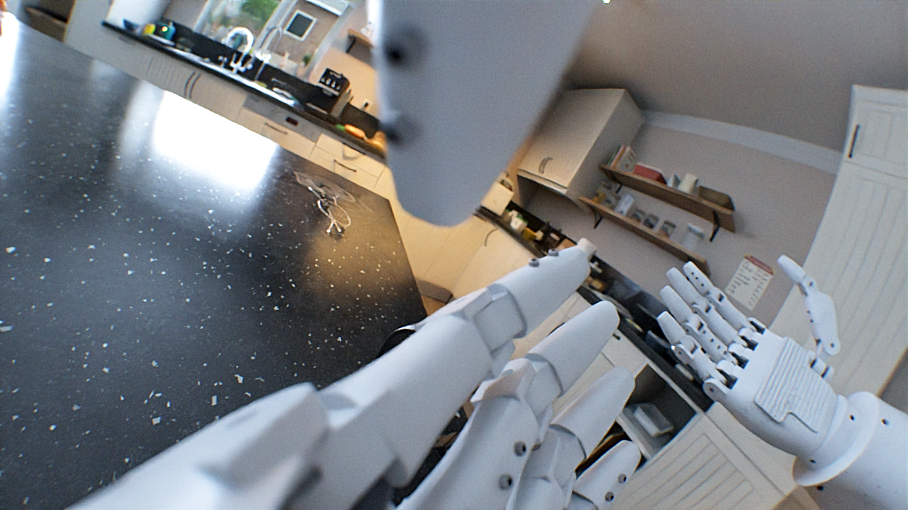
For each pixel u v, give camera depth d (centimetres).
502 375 6.1
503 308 5.7
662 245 157.4
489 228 236.7
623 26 135.5
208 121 37.6
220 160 28.8
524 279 6.1
